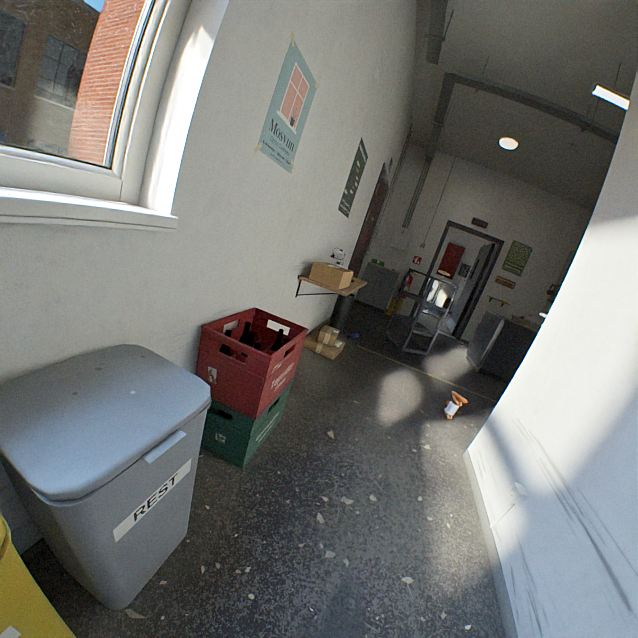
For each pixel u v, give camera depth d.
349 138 1.591
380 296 4.963
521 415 1.194
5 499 0.390
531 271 4.396
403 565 0.835
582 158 2.656
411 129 3.931
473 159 4.123
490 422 1.455
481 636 0.617
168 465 0.483
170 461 0.486
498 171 4.150
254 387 0.926
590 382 0.837
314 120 1.094
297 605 0.633
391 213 4.866
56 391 0.386
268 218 1.104
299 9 0.656
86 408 0.384
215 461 1.037
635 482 0.517
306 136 1.096
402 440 1.581
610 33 1.090
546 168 3.322
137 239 0.566
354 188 2.184
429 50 1.828
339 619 0.621
